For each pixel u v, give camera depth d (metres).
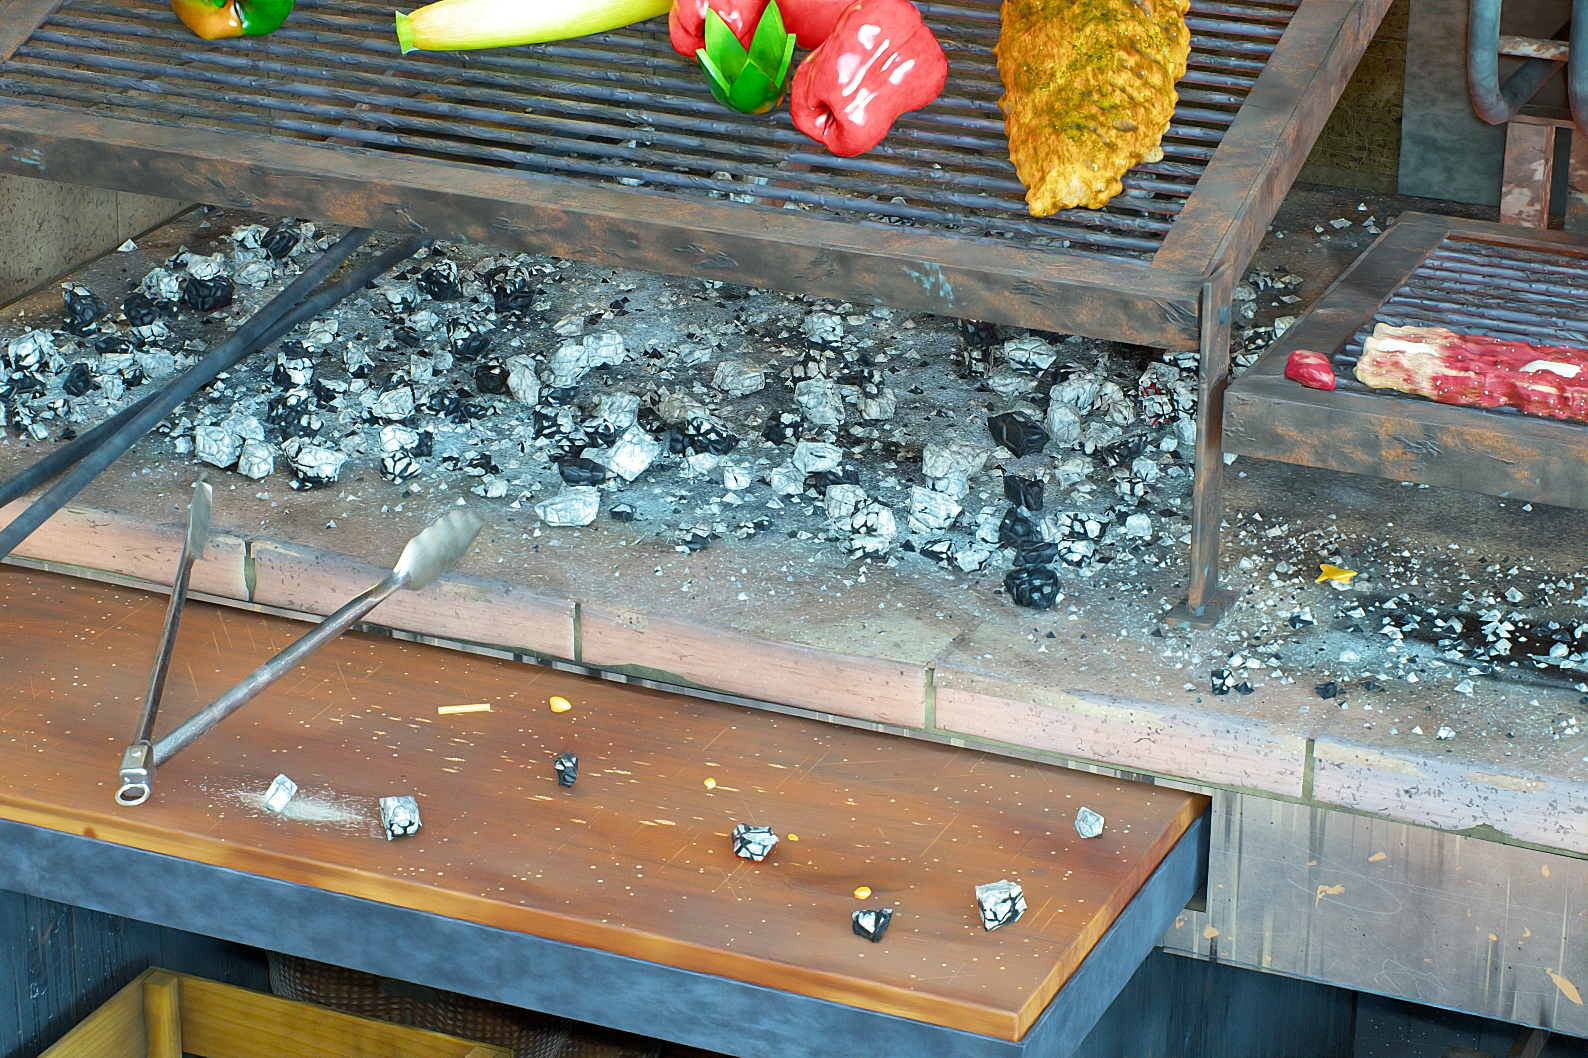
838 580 2.553
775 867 2.307
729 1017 2.221
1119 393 2.827
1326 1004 3.396
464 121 3.500
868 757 2.445
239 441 2.747
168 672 2.551
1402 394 2.443
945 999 2.166
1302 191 3.329
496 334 2.957
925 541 2.597
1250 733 2.354
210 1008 3.299
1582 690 2.395
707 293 3.053
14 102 2.754
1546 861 2.306
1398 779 2.326
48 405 2.792
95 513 2.648
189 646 2.589
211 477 2.708
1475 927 2.341
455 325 2.908
